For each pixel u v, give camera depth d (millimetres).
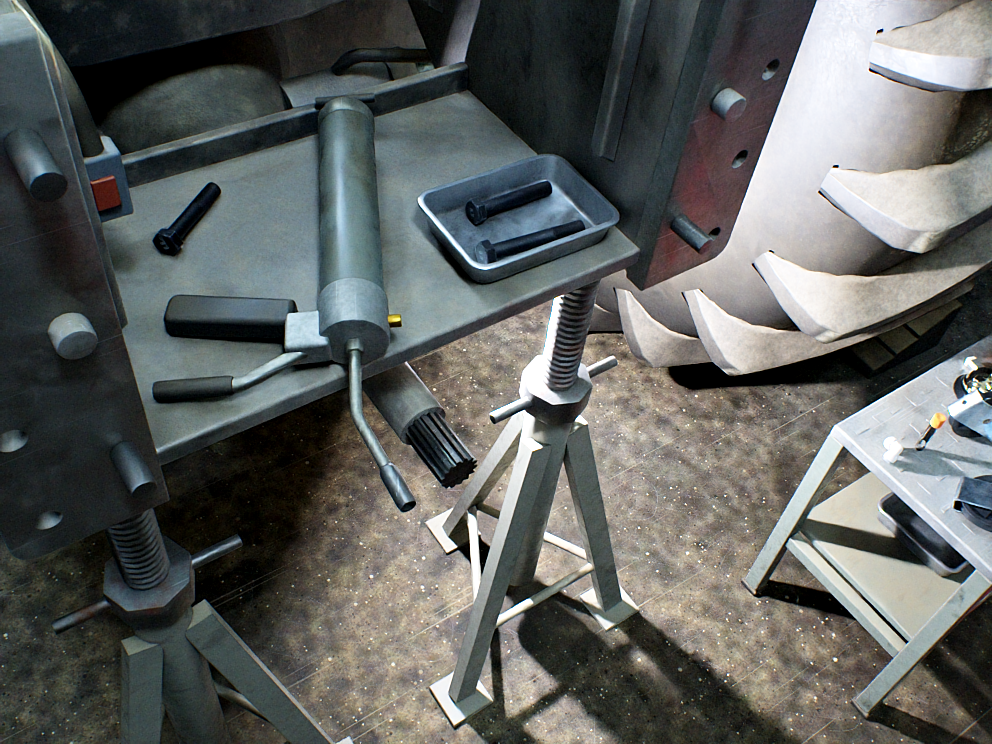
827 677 1758
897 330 2276
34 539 742
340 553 1833
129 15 1051
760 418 2156
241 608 1741
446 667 1703
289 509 1887
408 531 1878
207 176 1015
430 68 1403
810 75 1397
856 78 1342
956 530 1389
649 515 1955
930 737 1700
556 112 1039
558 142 1057
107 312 634
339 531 1864
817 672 1762
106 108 1179
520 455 1363
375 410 2069
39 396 649
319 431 2019
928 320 2255
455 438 963
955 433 1497
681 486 2011
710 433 2114
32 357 624
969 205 1352
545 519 1526
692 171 927
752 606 1840
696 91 852
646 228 982
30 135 513
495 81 1116
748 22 821
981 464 1476
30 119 517
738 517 1973
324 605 1760
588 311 1185
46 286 594
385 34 1521
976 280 2543
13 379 627
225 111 1157
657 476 2022
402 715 1640
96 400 681
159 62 1171
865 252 1503
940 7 1229
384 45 1534
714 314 1795
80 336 609
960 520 1402
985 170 1352
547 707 1672
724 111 859
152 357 845
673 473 2031
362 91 1093
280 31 1365
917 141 1339
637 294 1961
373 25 1497
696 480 2025
